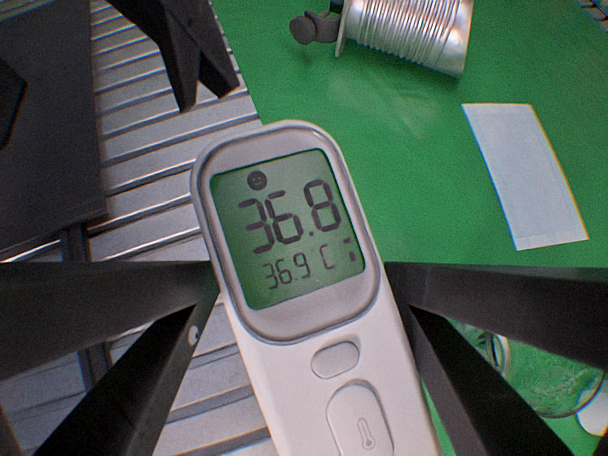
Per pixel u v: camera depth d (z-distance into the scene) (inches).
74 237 11.50
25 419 9.96
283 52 15.84
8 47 14.71
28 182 11.94
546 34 17.87
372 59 15.91
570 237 12.96
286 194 3.19
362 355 3.05
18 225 11.32
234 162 3.13
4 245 11.03
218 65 2.06
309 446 2.85
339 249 3.20
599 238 13.15
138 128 14.54
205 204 3.03
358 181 13.52
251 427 10.42
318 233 3.19
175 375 2.81
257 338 2.97
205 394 10.71
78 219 11.49
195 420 10.41
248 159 3.16
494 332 2.05
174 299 2.77
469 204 13.38
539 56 16.99
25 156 12.34
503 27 17.66
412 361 3.15
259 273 3.05
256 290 3.02
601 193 13.97
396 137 14.33
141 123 14.36
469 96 15.41
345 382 2.99
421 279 3.07
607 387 9.59
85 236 12.06
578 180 14.12
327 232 3.21
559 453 1.98
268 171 3.19
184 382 10.80
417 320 3.17
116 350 11.03
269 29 16.42
